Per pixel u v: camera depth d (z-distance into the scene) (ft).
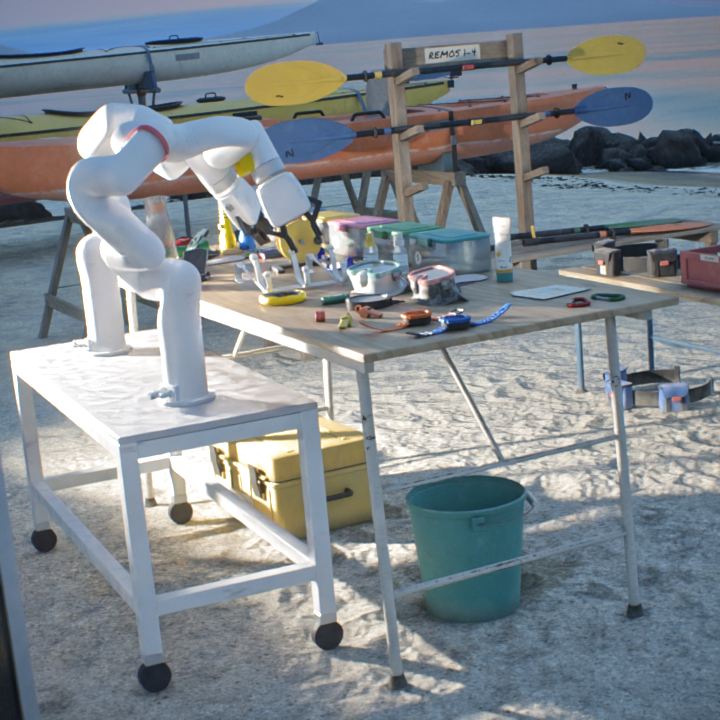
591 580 11.805
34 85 34.498
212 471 14.470
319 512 10.634
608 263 16.882
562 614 11.171
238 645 11.095
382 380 19.321
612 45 24.045
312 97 21.836
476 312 10.308
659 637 10.585
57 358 12.781
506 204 37.328
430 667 10.430
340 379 19.575
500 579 11.095
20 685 8.735
